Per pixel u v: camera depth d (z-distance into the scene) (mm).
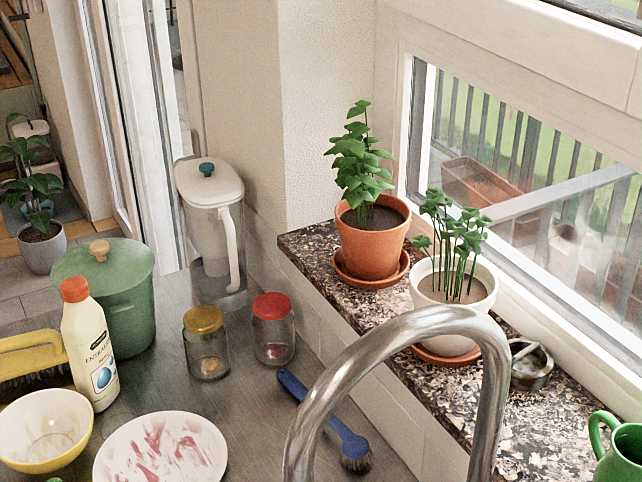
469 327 642
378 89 1225
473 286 1012
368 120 1268
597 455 840
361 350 599
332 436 1164
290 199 1268
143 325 1301
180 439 1154
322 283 1172
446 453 993
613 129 817
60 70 3004
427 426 1020
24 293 2968
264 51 1167
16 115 2814
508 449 892
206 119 1517
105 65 2245
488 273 1012
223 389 1252
